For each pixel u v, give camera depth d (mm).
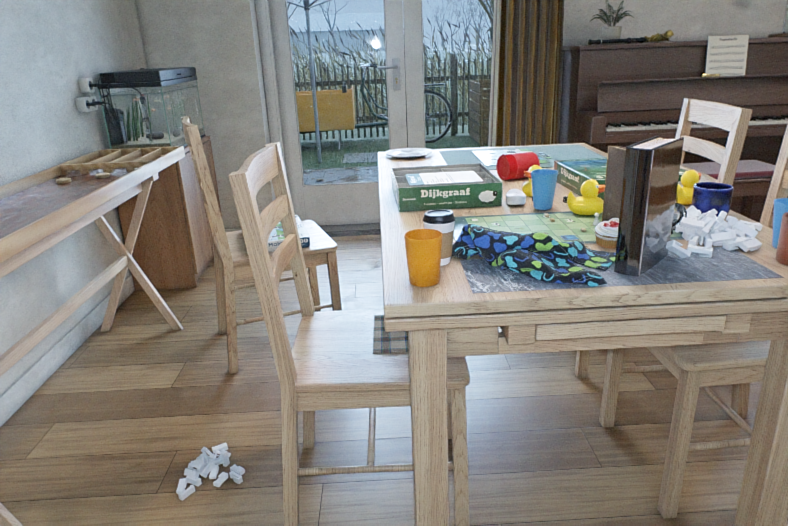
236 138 3662
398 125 3890
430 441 1168
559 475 1685
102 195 1950
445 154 2399
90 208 1865
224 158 3702
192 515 1594
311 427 1820
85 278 2655
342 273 3264
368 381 1348
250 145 3681
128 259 2547
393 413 2001
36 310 2271
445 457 1182
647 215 1072
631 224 1080
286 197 1563
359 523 1544
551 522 1522
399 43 3715
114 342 2580
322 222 4099
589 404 2006
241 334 2606
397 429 1917
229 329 2231
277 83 3769
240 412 2041
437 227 1160
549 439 1839
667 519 1517
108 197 1992
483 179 1696
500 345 1123
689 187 1547
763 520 1273
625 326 1068
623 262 1111
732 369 1398
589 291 1051
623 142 3442
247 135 3659
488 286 1089
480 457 1771
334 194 4034
